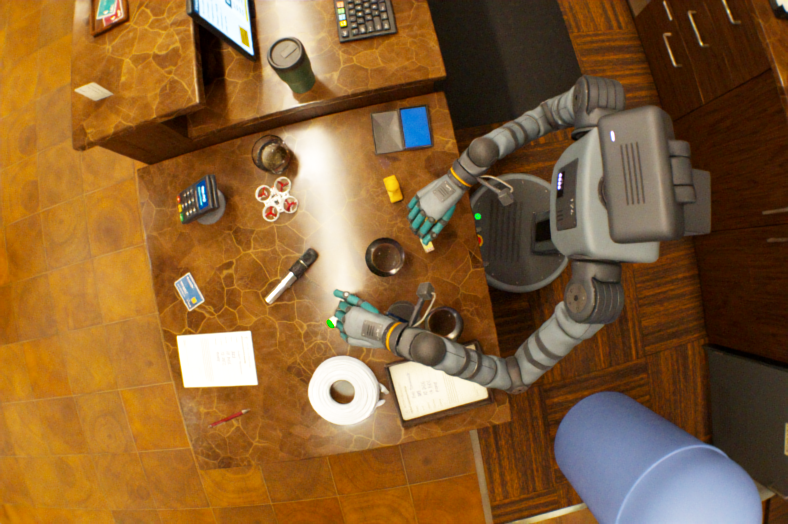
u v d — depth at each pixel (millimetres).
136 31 917
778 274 1319
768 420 1454
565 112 949
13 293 2055
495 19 1984
